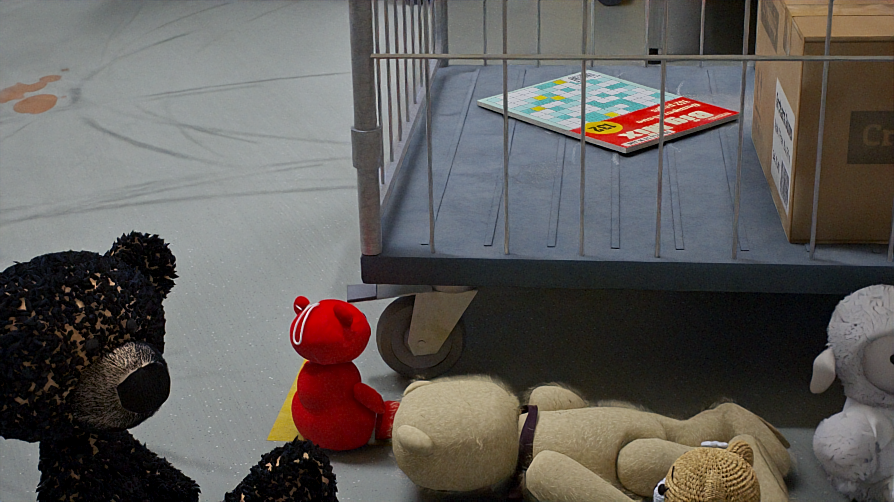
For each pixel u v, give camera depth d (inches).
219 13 128.08
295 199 87.87
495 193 68.58
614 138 73.93
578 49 115.51
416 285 65.96
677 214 65.77
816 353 68.71
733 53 113.53
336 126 99.90
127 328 47.39
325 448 61.97
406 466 56.62
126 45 119.40
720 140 74.60
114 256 49.35
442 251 62.74
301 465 54.19
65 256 47.88
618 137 74.05
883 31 59.60
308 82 109.18
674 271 61.47
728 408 59.60
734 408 59.34
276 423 63.93
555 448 56.13
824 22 61.05
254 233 83.27
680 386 66.14
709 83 83.33
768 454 56.67
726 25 120.88
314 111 102.94
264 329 72.24
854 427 54.96
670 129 75.01
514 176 70.67
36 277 46.71
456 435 55.76
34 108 104.68
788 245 62.51
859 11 62.39
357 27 58.88
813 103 60.28
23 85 109.78
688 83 83.42
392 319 65.76
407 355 66.68
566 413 57.30
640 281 61.79
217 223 84.73
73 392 46.31
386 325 65.86
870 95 60.01
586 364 68.22
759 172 70.42
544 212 66.46
